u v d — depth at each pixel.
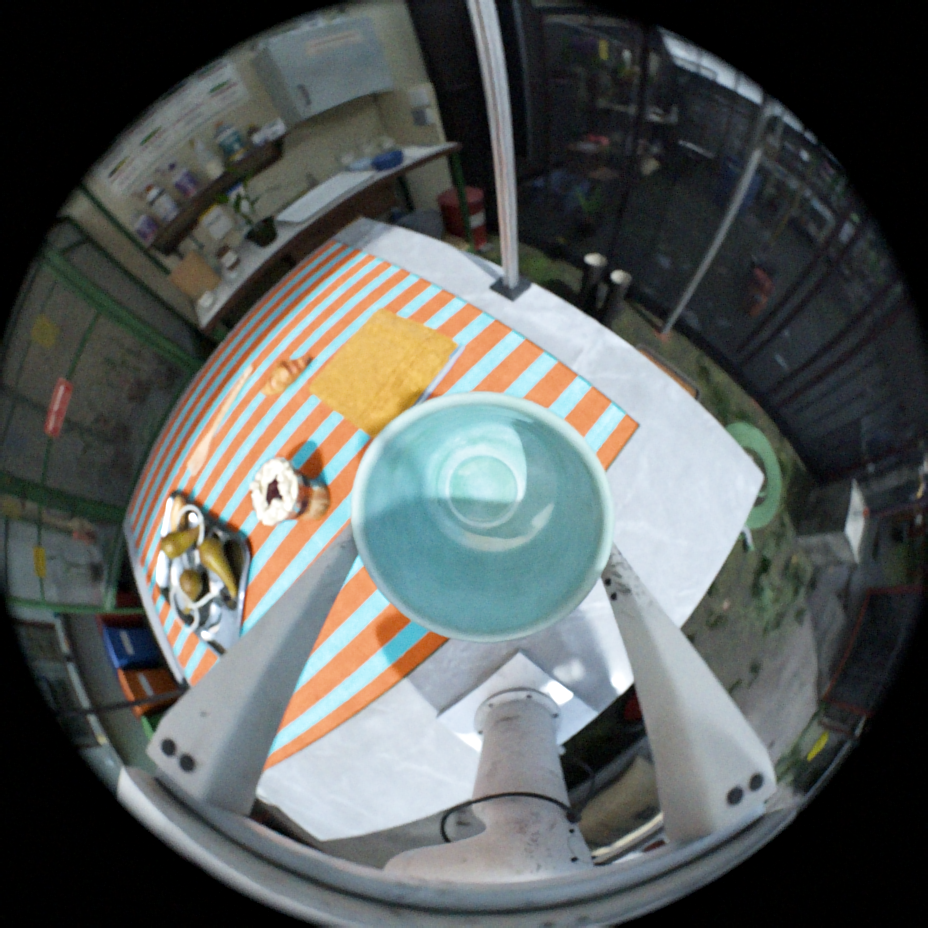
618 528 0.389
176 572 0.464
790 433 1.018
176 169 0.280
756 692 0.761
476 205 1.270
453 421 0.121
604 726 0.915
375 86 0.439
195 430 0.561
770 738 0.573
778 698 0.681
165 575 0.479
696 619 0.984
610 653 0.346
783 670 0.740
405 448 0.110
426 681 0.372
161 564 0.474
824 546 0.729
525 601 0.107
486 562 0.146
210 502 0.500
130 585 1.493
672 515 0.380
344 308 0.560
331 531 0.445
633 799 0.484
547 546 0.133
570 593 0.091
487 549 0.153
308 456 0.483
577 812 0.112
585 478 0.094
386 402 0.460
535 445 0.143
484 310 0.506
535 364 0.464
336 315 0.558
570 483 0.122
